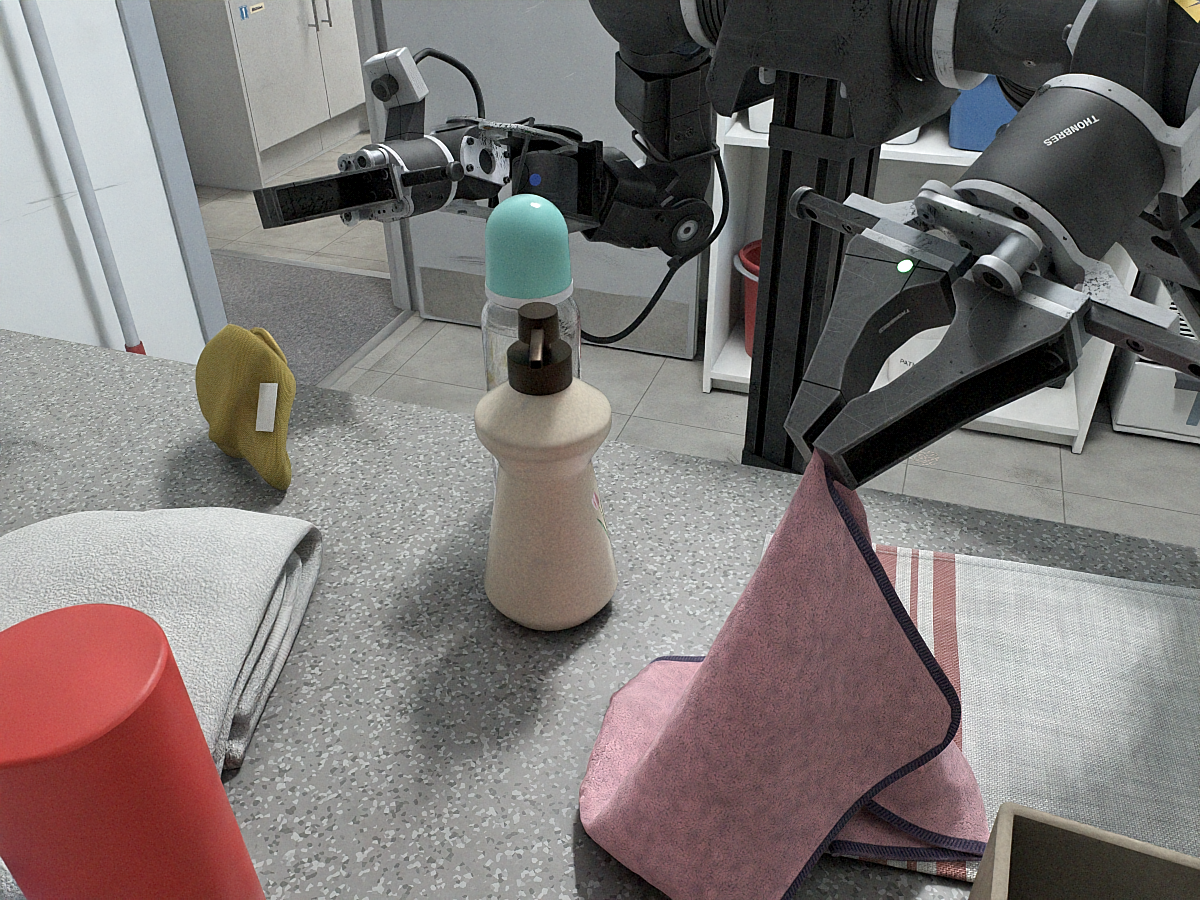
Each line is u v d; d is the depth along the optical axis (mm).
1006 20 563
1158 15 329
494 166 783
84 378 761
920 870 406
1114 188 327
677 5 713
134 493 635
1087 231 327
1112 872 280
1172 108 339
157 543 497
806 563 346
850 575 357
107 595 476
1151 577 560
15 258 1585
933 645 509
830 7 627
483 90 2453
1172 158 330
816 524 344
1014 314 320
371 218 722
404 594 553
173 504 625
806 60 653
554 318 451
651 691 472
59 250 1663
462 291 2793
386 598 550
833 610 357
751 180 2524
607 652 514
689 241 908
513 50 2374
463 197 780
